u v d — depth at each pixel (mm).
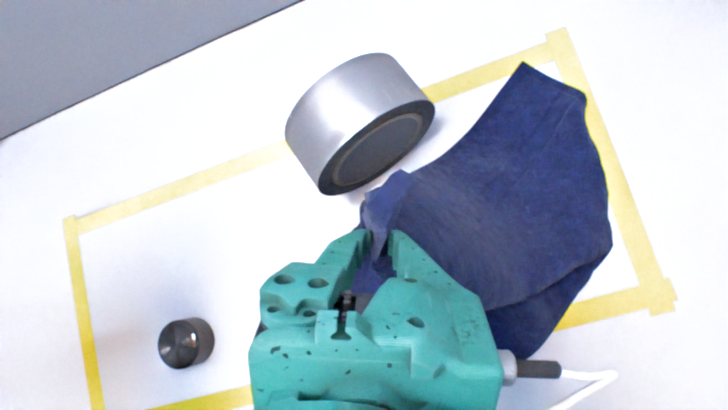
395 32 416
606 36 367
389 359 104
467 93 391
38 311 482
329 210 410
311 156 316
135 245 460
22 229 504
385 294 119
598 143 358
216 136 452
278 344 104
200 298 433
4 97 459
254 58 452
